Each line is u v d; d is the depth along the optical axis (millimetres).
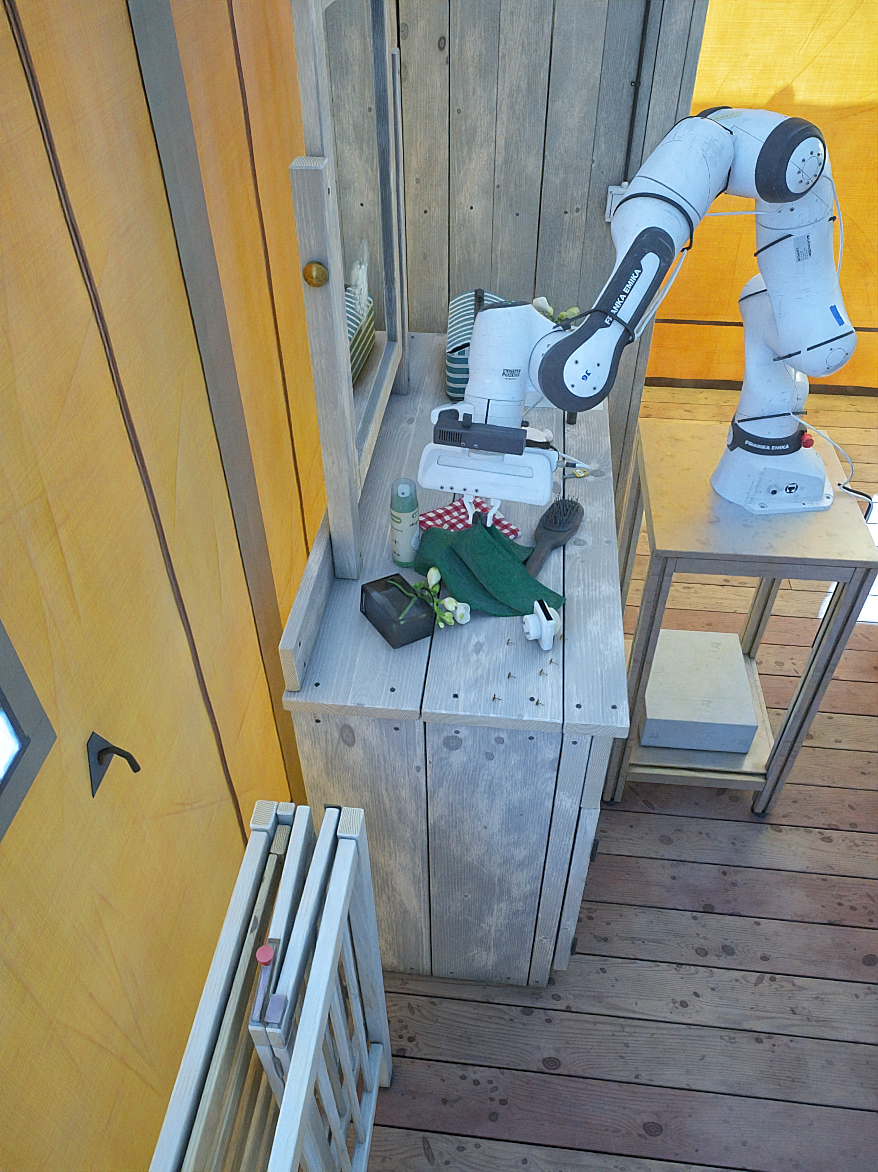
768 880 1932
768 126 1157
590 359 1137
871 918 1864
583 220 1867
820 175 1181
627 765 1965
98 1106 955
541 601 1264
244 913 986
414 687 1225
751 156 1168
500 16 1636
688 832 2022
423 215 1896
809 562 1530
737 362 3423
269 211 1368
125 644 948
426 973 1776
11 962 765
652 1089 1623
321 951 951
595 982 1770
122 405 899
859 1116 1587
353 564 1369
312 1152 933
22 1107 798
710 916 1871
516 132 1766
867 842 1999
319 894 1008
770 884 1924
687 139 1144
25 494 737
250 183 1268
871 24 2652
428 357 1941
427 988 1764
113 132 847
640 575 2687
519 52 1672
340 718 1249
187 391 1078
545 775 1284
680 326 3354
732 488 1636
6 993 760
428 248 1944
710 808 2070
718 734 1968
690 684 2027
